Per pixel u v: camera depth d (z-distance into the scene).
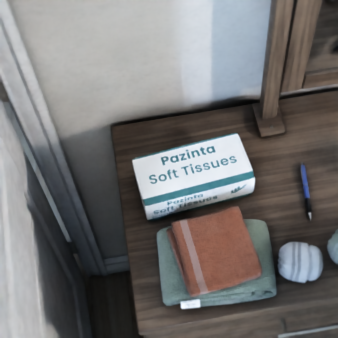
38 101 1.309
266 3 1.195
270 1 1.193
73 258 1.958
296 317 1.273
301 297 1.181
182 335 1.256
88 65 1.264
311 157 1.341
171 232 1.197
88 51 1.230
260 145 1.364
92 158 1.552
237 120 1.402
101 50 1.234
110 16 1.161
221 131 1.389
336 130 1.373
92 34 1.193
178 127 1.401
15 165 1.301
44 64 1.242
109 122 1.438
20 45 1.165
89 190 1.681
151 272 1.224
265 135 1.367
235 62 1.328
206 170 1.255
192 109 1.445
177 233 1.189
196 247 1.176
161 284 1.196
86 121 1.421
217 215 1.208
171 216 1.286
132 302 2.091
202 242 1.180
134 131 1.402
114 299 2.100
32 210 1.453
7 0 1.085
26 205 1.379
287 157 1.344
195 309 1.180
